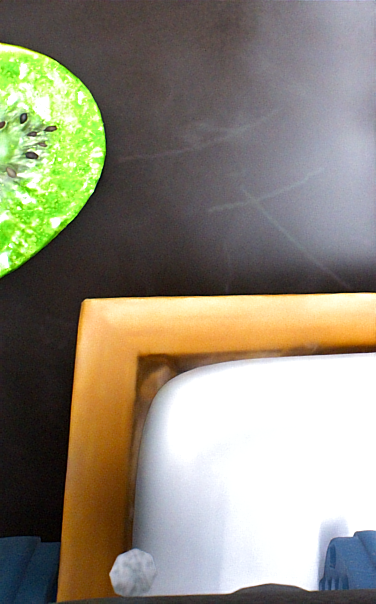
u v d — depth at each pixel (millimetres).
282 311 102
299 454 116
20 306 121
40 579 92
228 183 138
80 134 121
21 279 121
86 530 90
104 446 91
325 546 115
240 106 139
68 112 120
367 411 93
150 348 94
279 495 115
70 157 120
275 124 142
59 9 125
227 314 99
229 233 137
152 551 81
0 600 86
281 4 144
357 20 151
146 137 131
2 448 119
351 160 149
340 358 93
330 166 147
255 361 89
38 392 122
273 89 142
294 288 143
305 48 146
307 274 144
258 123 141
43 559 97
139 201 130
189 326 97
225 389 84
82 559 89
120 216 129
